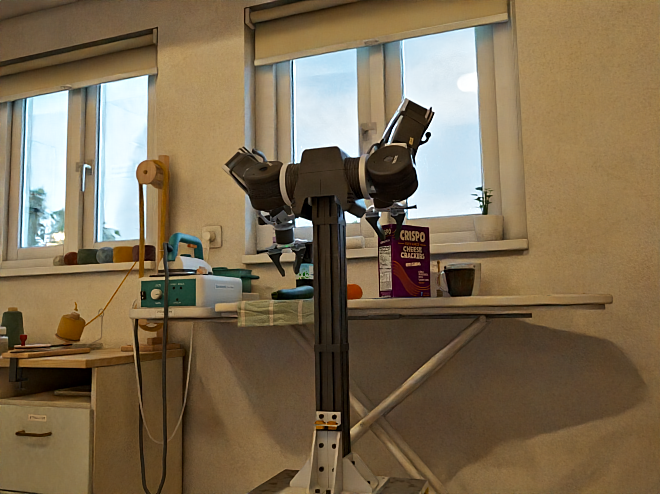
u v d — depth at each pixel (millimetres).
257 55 2350
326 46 2239
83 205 2692
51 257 2730
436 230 2115
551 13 1929
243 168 1528
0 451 1930
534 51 1937
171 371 2202
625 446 1744
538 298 1522
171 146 2408
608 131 1837
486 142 2081
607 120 1840
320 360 1351
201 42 2402
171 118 2421
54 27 2693
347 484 1296
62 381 2240
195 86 2393
